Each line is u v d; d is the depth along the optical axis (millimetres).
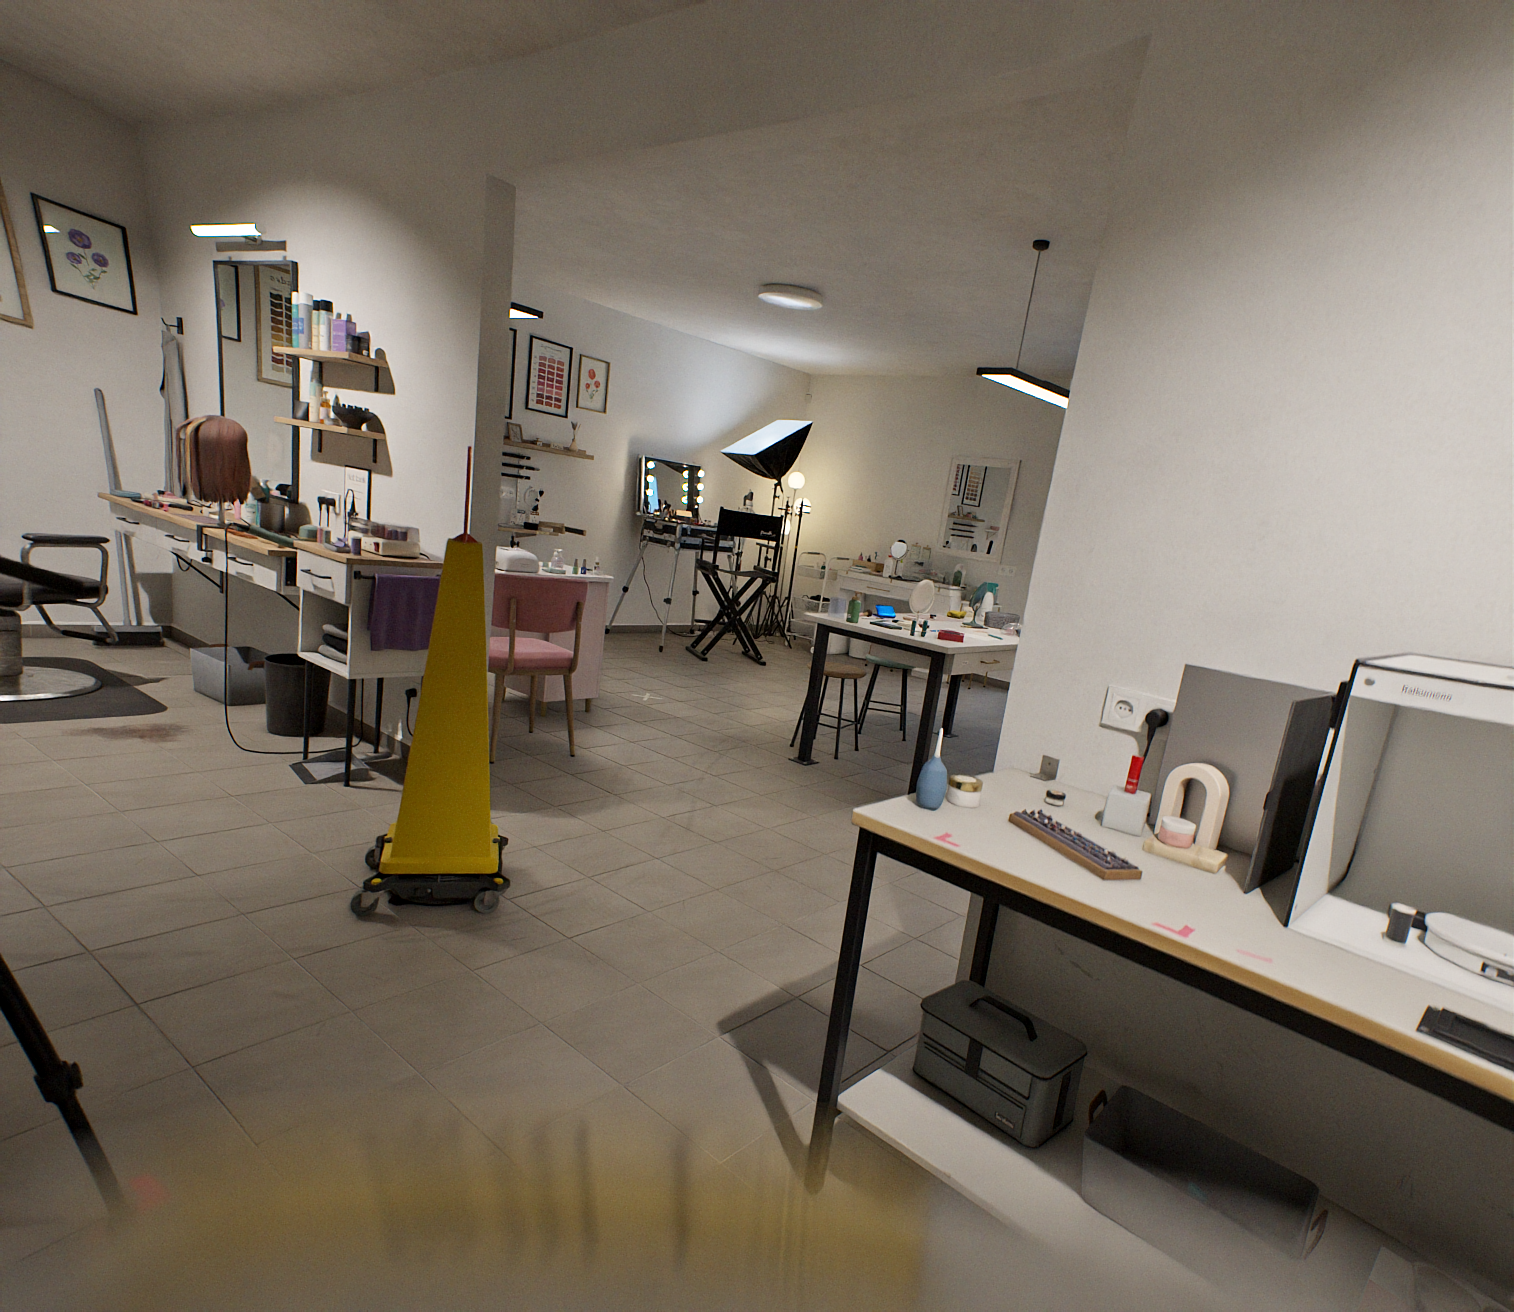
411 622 3524
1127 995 2036
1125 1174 1582
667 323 7548
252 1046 2058
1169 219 1895
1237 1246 1492
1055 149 3225
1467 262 1630
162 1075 1955
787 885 3229
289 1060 2021
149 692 4465
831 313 6231
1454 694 1284
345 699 4317
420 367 3718
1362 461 1711
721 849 3467
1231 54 1830
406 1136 1841
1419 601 1671
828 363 8332
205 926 2504
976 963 2200
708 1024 2332
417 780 2662
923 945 2929
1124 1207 1594
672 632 8207
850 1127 2031
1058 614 2078
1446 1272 1699
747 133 2599
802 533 9338
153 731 3936
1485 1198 1705
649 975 2521
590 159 3013
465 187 3430
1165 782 1778
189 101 4475
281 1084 1949
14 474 4999
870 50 2314
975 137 3204
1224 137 1834
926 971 2765
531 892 2913
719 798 4043
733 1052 2234
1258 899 1532
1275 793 1526
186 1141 1795
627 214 4686
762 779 4407
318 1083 1961
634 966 2556
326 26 3329
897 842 1645
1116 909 1397
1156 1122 1752
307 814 3292
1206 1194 1706
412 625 3527
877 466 8710
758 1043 2283
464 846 2724
